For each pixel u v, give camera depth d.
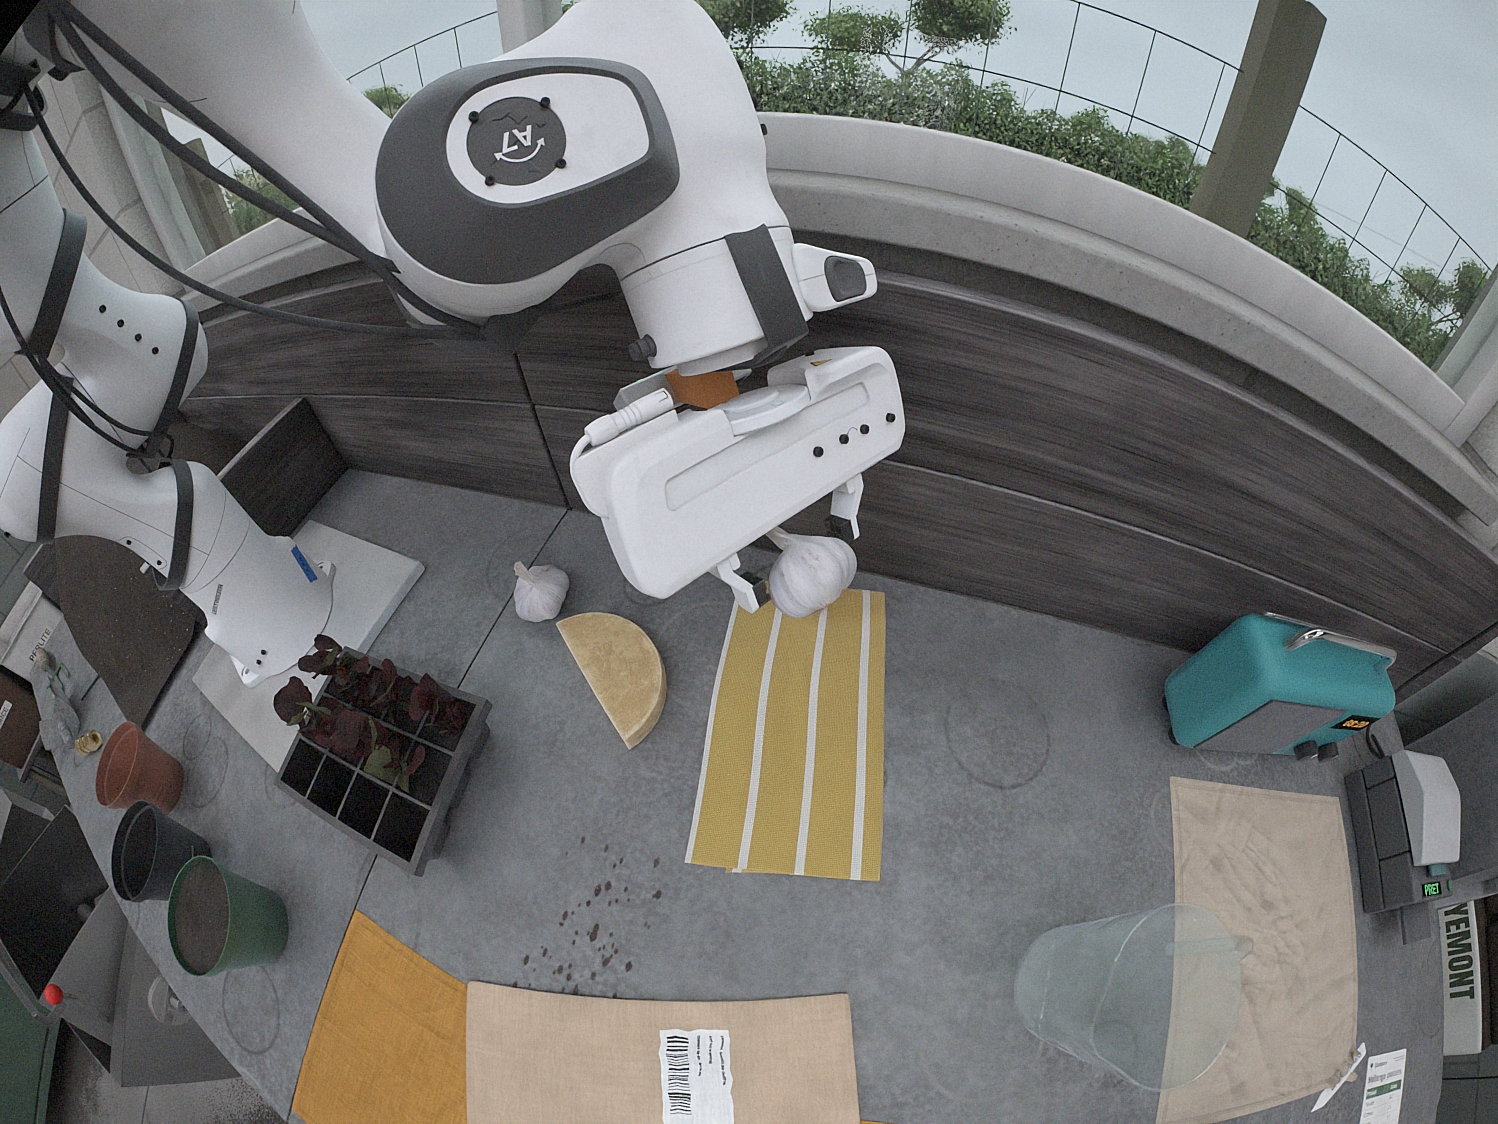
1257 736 0.334
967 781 0.390
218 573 0.294
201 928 0.184
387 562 0.484
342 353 0.420
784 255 0.189
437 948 0.282
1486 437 0.171
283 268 0.331
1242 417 0.257
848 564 0.296
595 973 0.291
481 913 0.305
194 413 0.608
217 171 0.064
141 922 0.200
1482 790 0.246
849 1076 0.252
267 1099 0.157
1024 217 0.254
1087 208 0.256
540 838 0.347
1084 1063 0.244
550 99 0.102
